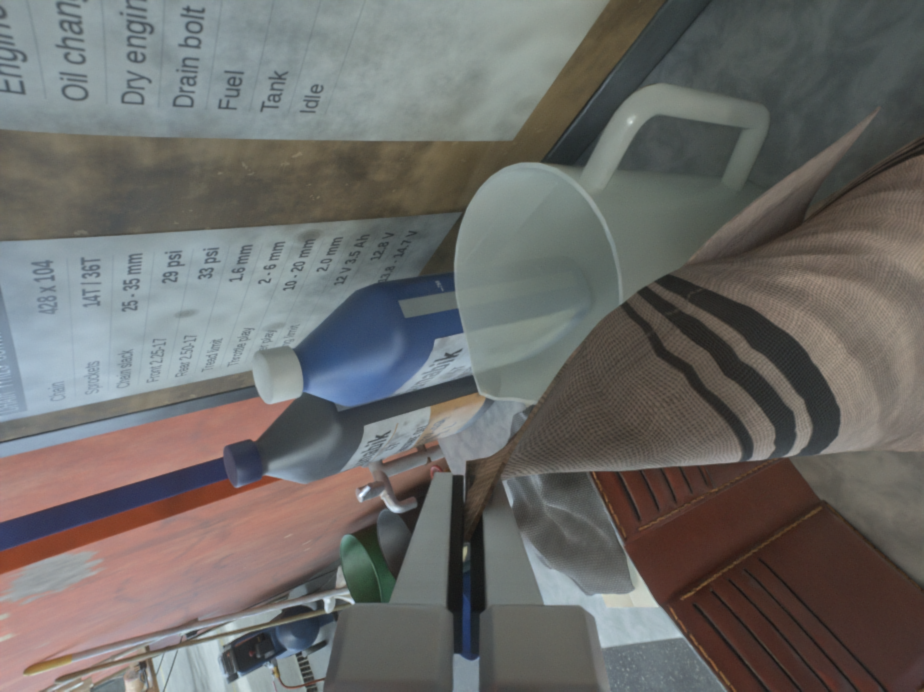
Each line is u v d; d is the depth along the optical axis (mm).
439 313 383
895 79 299
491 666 68
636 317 140
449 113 347
